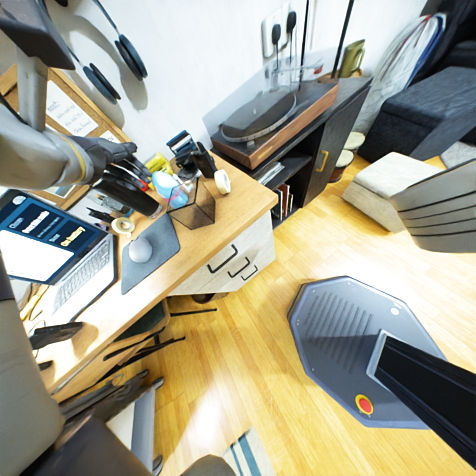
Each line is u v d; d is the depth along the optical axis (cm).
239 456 57.5
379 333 42.6
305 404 57.3
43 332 24.6
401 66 64.9
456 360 47.4
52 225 33.9
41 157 10.0
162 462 65.4
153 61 36.0
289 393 60.7
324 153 55.5
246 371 70.5
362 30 62.6
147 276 29.0
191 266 25.5
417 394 27.3
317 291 54.6
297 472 50.1
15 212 29.6
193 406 72.4
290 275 83.1
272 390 63.4
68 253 38.8
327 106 39.0
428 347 37.7
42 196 41.0
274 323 75.3
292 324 53.2
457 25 66.6
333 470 47.3
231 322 84.3
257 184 28.3
